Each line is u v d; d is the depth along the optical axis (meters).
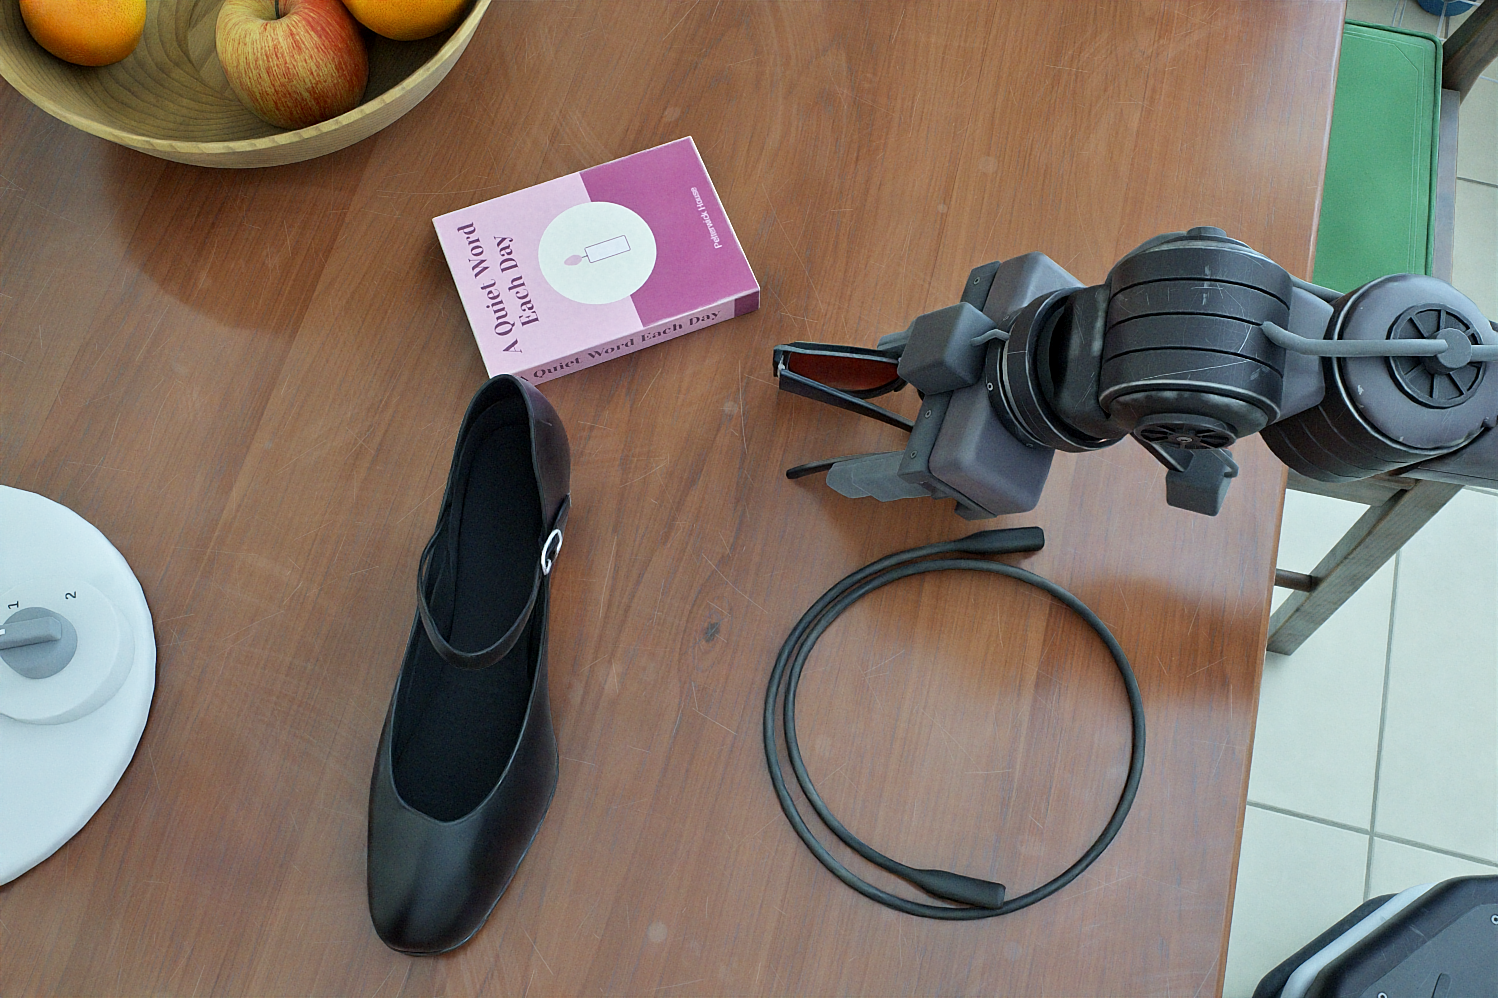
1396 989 1.146
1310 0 0.881
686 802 0.699
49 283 0.797
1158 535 0.752
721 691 0.719
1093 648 0.730
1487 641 1.523
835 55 0.861
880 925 0.679
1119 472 0.765
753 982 0.669
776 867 0.688
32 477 0.755
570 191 0.798
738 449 0.767
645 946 0.674
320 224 0.813
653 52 0.860
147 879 0.682
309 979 0.667
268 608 0.731
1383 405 0.535
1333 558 1.297
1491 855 1.442
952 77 0.856
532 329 0.766
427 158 0.830
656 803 0.698
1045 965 0.674
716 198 0.797
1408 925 1.168
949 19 0.872
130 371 0.779
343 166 0.828
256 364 0.781
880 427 0.773
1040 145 0.840
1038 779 0.705
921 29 0.869
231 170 0.826
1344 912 1.420
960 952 0.675
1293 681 1.504
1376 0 1.828
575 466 0.762
